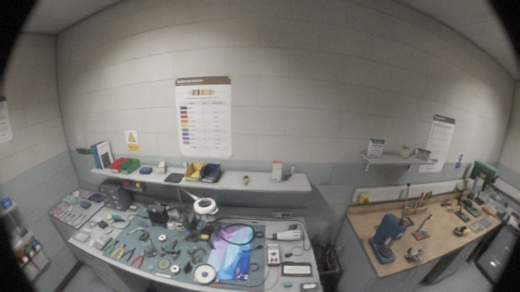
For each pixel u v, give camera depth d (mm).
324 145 1240
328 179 1337
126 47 990
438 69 973
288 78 1087
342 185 1356
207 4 910
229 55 1040
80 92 1096
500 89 907
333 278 1456
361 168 1300
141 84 1098
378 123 1168
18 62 507
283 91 1117
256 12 935
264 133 1219
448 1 532
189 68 1068
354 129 1192
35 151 851
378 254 941
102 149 1156
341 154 1261
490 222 858
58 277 813
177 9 913
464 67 921
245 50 1028
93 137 1253
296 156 1273
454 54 897
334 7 898
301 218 1420
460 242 828
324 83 1089
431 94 1055
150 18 923
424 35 889
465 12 519
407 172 1311
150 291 1269
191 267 907
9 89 481
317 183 1350
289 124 1193
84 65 1009
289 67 1061
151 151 1286
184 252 1012
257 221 1382
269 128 1206
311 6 907
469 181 1307
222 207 1423
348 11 900
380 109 1131
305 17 938
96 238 915
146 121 1199
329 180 1340
